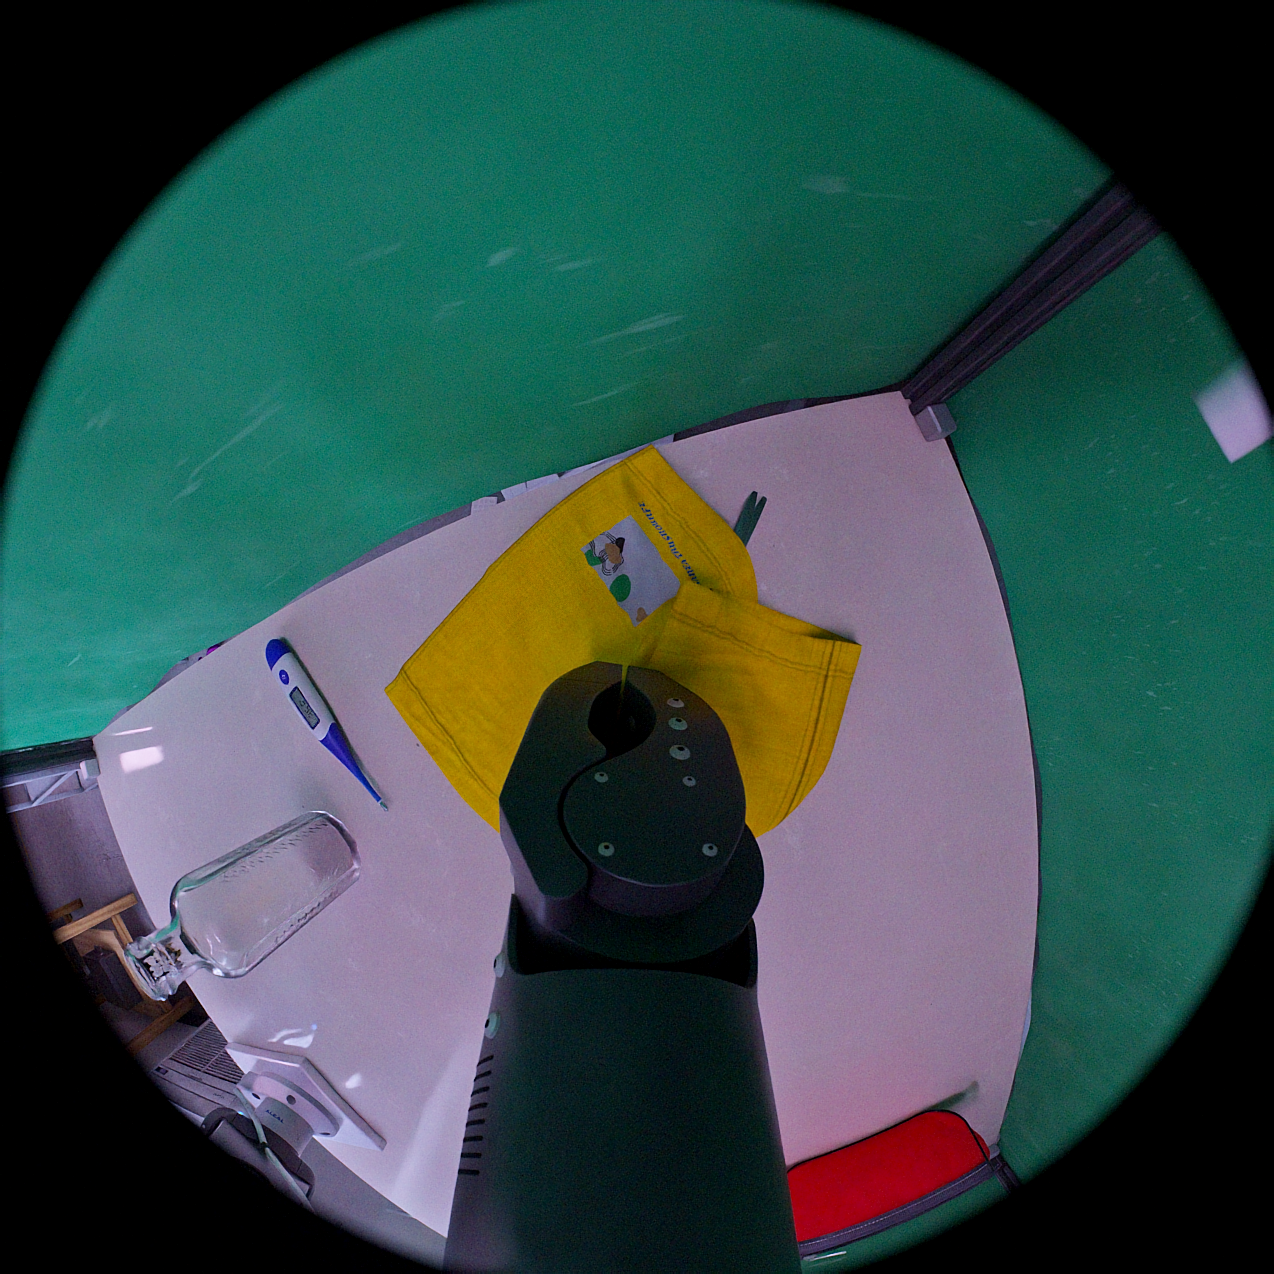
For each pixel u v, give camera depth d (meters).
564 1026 0.058
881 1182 0.170
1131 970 0.128
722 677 0.221
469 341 0.110
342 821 0.228
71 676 0.131
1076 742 0.193
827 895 0.233
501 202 0.064
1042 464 0.169
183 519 0.107
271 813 0.227
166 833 0.224
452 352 0.112
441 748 0.227
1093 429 0.128
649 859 0.086
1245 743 0.075
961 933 0.235
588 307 0.111
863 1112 0.234
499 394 0.143
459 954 0.229
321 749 0.228
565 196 0.068
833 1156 0.224
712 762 0.121
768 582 0.233
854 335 0.169
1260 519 0.058
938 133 0.053
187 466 0.089
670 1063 0.052
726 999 0.068
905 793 0.234
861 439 0.234
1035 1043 0.221
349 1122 0.210
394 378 0.112
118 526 0.083
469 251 0.076
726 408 0.223
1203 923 0.083
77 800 1.052
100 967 0.707
